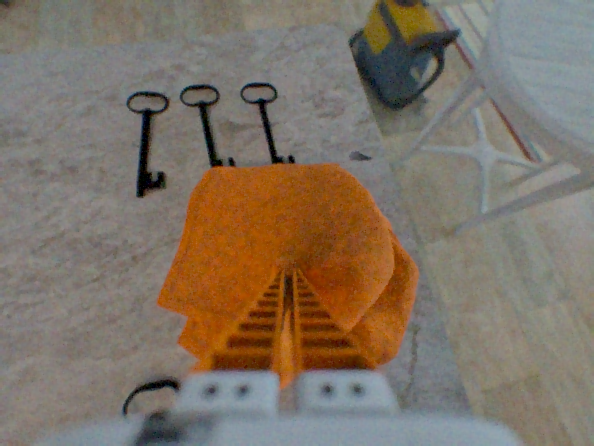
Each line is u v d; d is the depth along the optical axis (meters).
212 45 0.300
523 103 0.550
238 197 0.215
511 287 1.072
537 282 1.084
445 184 1.206
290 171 0.218
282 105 0.278
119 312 0.208
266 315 0.115
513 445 0.053
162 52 0.293
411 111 1.328
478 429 0.054
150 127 0.259
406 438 0.051
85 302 0.209
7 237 0.222
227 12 1.485
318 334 0.096
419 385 0.202
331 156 0.262
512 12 0.623
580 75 0.570
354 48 1.445
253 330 0.105
